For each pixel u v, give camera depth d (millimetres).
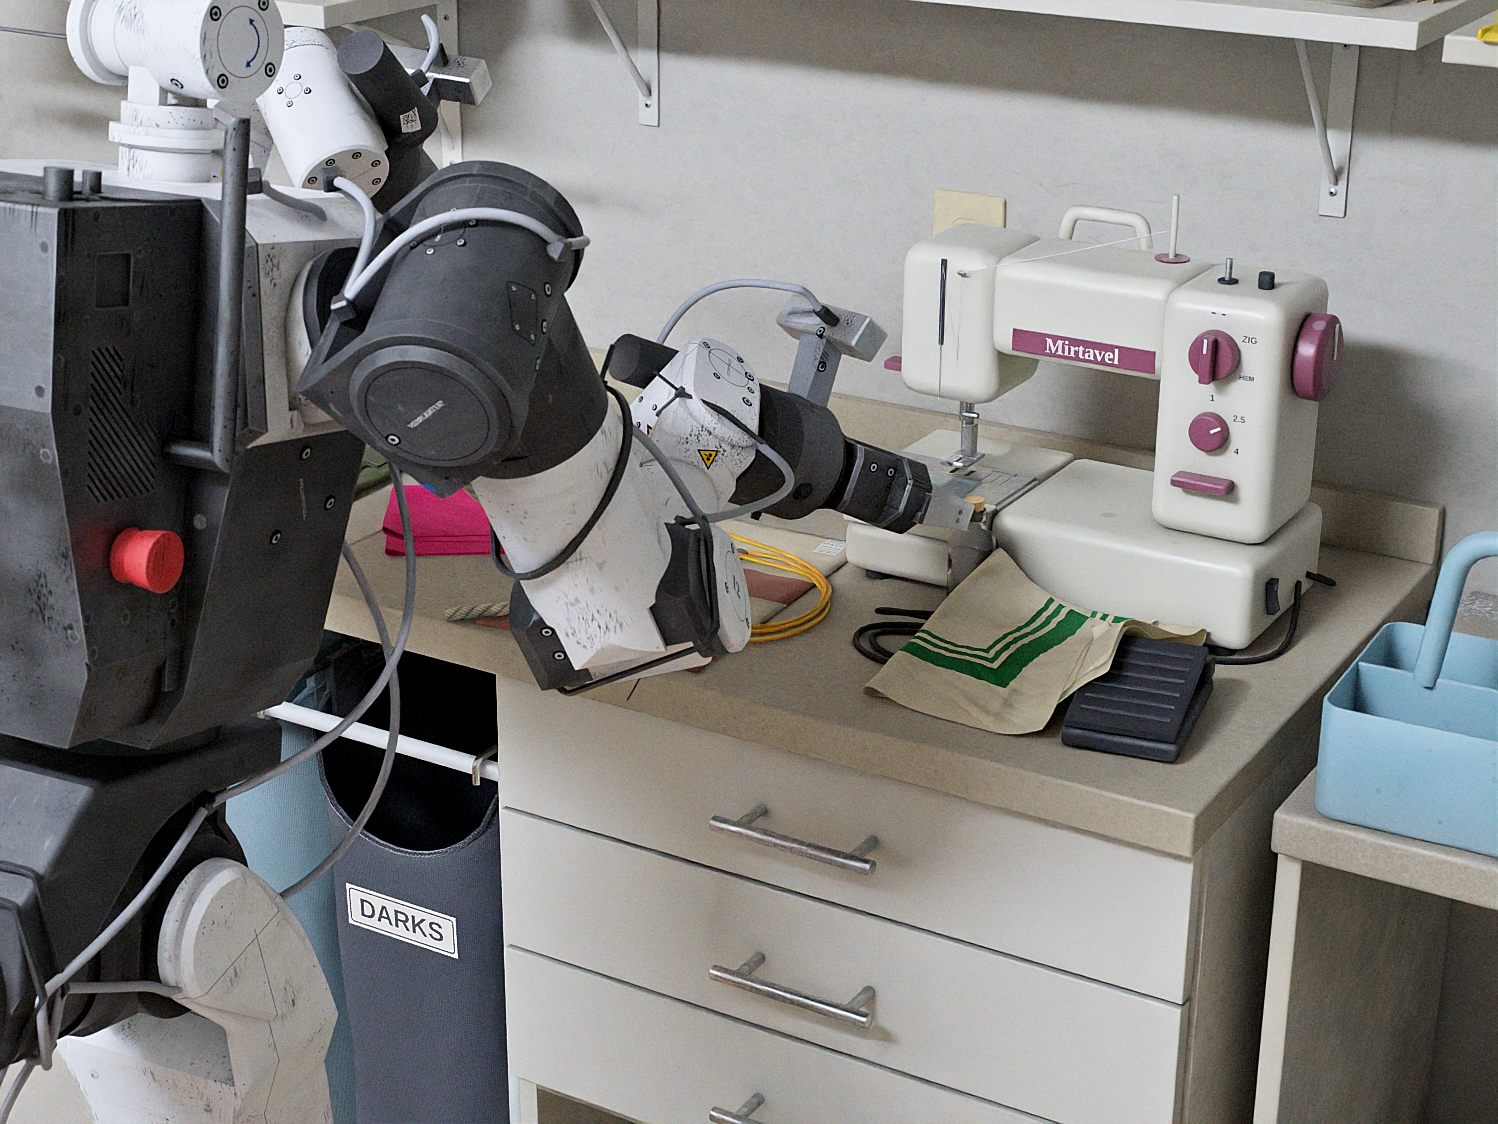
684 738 1939
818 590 2070
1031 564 1999
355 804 2412
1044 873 1806
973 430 2086
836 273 2360
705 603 1497
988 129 2232
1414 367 2100
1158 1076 1810
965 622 1957
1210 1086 1867
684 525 1538
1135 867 1764
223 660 1396
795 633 1981
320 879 2443
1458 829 1693
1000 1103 1893
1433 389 2097
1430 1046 2262
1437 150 2033
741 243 2404
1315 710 1905
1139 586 1956
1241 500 1921
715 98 2368
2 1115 1502
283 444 1372
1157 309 1921
